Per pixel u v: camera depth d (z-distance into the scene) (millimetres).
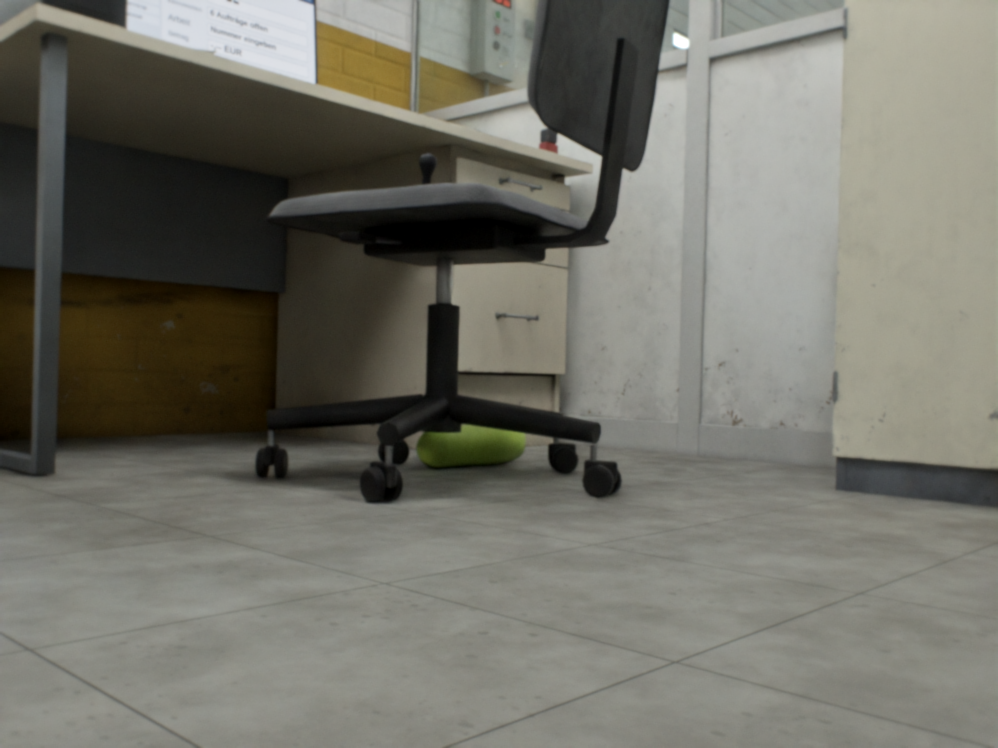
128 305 2400
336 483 1546
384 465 1335
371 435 2377
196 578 835
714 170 2275
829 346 2070
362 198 1433
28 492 1345
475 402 1571
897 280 1558
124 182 2307
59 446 2073
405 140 2171
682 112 2339
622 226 2459
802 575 918
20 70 1723
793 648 668
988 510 1431
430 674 589
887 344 1568
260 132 2133
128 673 576
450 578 863
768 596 826
